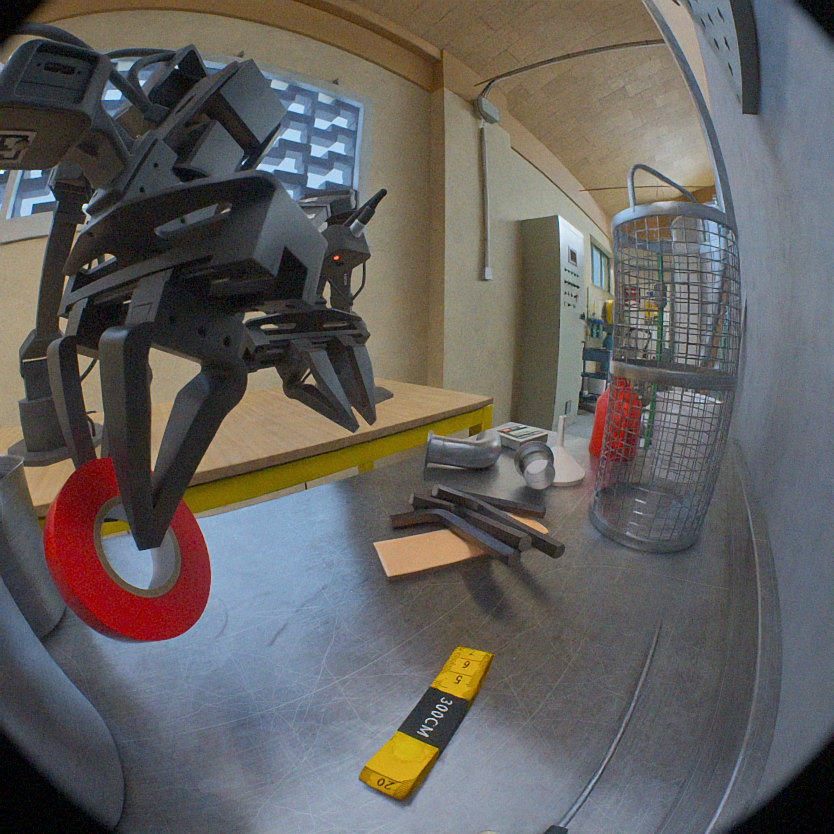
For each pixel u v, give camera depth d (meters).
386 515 0.319
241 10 0.873
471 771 0.077
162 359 1.275
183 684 0.100
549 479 0.351
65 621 0.094
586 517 0.301
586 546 0.253
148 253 0.093
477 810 0.054
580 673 0.128
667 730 0.068
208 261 0.074
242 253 0.068
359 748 0.090
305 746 0.086
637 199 5.137
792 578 0.079
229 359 0.102
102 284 0.085
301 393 0.281
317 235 0.094
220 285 0.099
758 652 0.061
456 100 2.114
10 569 0.064
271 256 0.073
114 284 0.082
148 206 0.068
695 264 0.904
